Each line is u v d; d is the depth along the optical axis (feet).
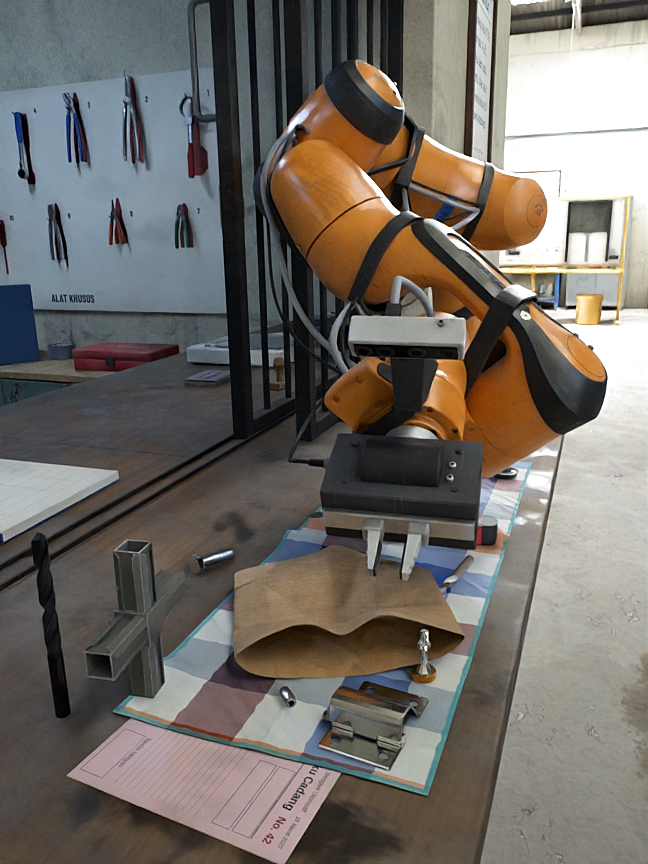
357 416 2.114
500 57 7.015
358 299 2.398
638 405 17.433
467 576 2.152
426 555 2.257
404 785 1.345
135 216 9.050
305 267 3.352
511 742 6.075
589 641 7.534
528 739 6.107
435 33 4.494
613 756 5.889
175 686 1.654
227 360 5.651
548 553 9.596
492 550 2.323
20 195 9.604
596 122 36.485
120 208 9.098
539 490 2.861
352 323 1.850
